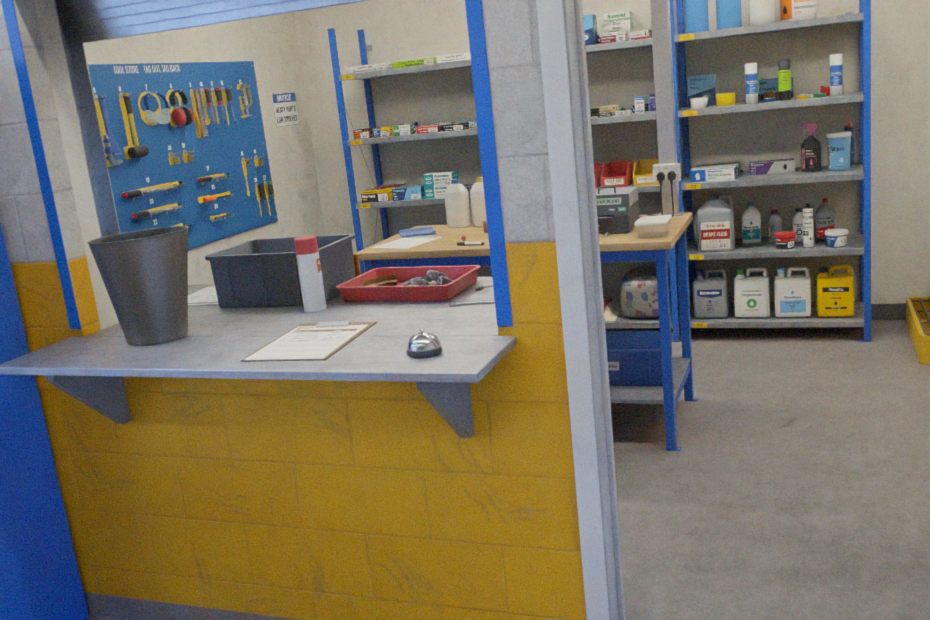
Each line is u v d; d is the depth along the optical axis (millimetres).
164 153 4858
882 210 5175
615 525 2347
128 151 4571
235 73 5465
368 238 6359
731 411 4196
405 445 2415
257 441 2584
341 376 2084
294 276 2776
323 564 2614
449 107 5911
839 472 3481
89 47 4390
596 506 2259
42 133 2578
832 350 4888
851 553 2918
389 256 4032
